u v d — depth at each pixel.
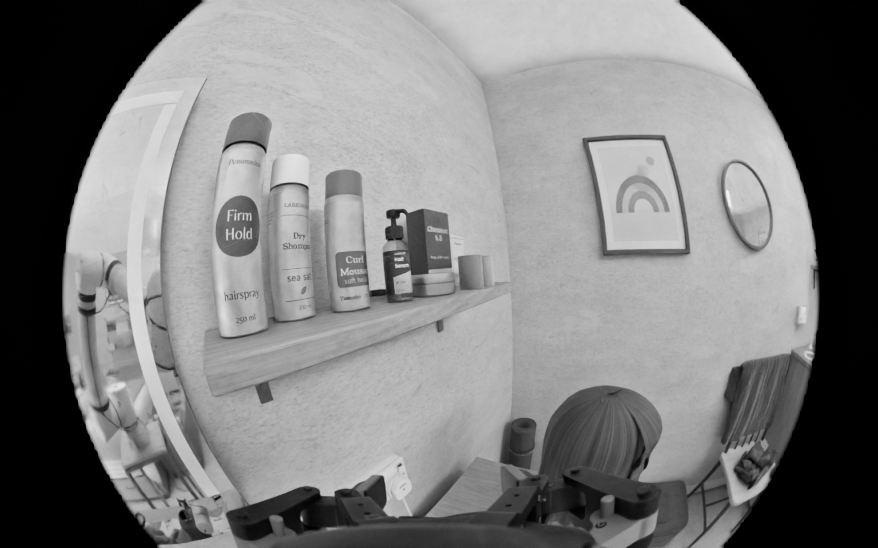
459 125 0.682
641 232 0.665
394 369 0.445
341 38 0.266
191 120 0.113
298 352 0.139
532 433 0.912
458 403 0.649
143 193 0.076
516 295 1.020
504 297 0.959
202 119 0.128
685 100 0.345
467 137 0.727
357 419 0.363
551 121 0.786
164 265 0.131
